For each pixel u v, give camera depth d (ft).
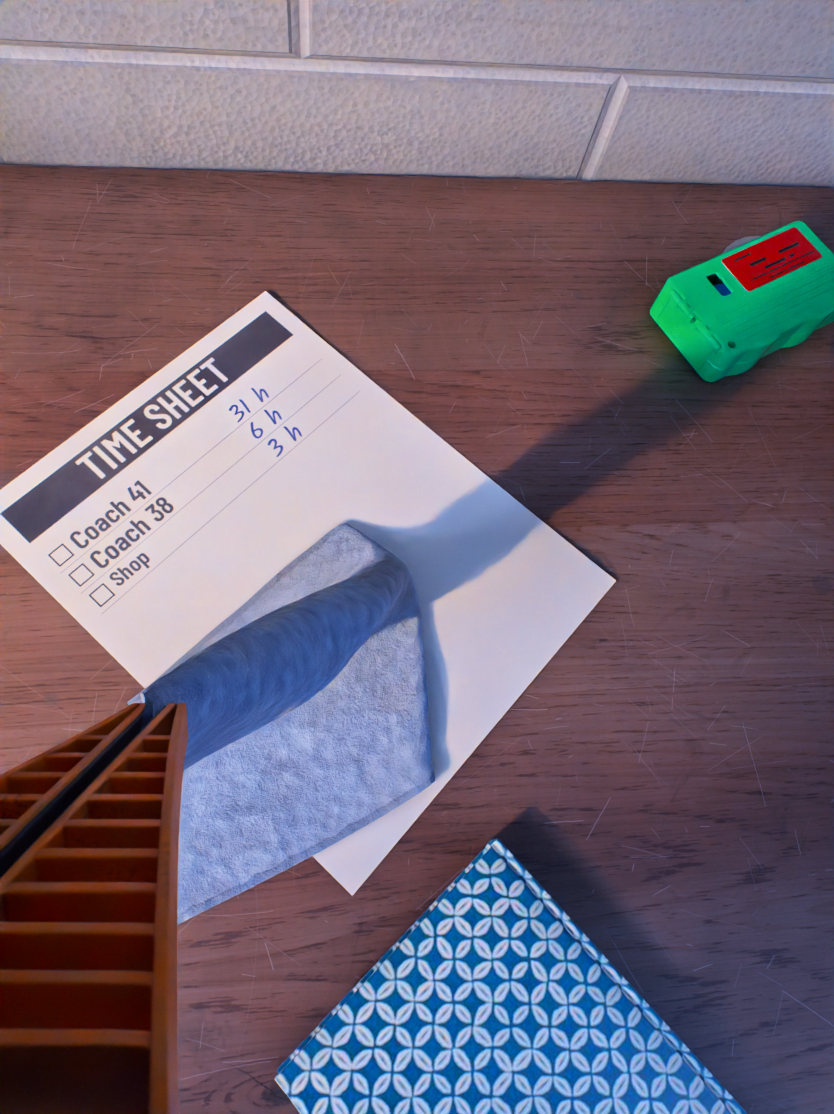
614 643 1.361
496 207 1.728
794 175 1.849
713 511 1.486
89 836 0.424
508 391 1.542
